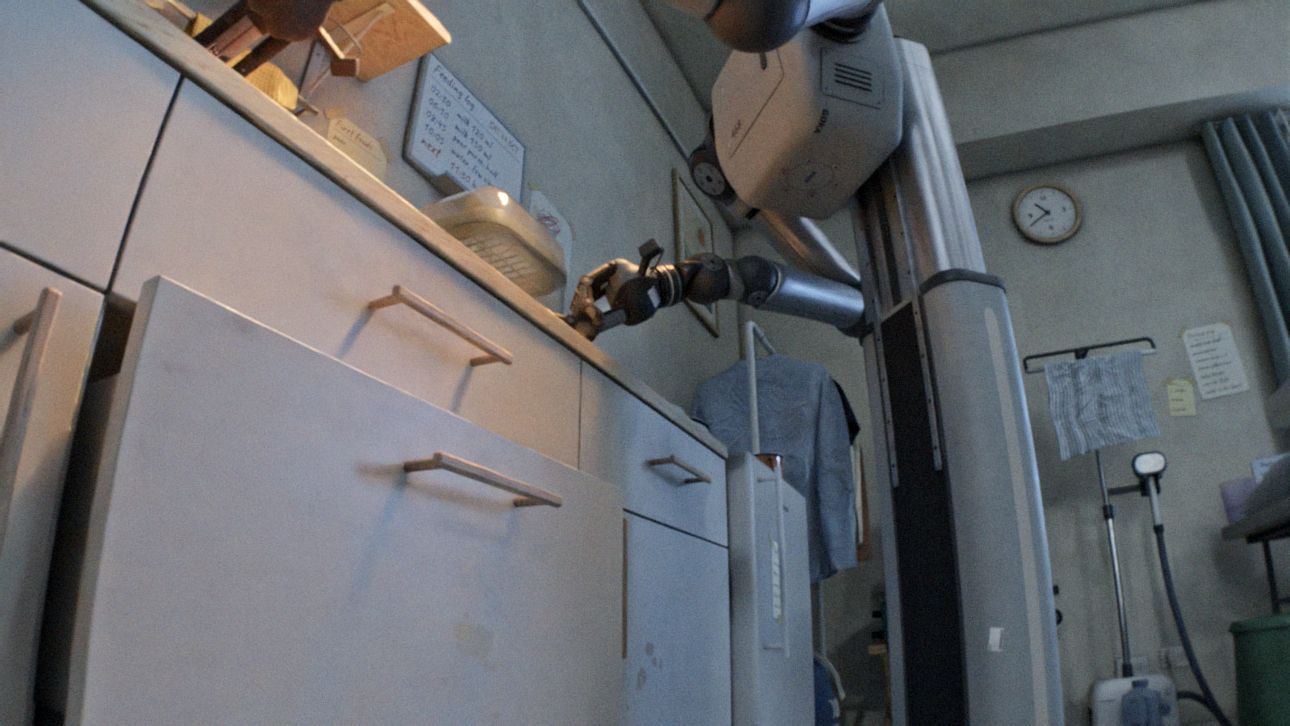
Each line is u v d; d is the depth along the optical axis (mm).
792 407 2234
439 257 632
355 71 644
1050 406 2259
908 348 918
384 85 1299
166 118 389
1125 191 2738
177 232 388
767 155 988
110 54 350
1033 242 2871
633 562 889
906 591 863
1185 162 2640
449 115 1470
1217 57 2412
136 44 366
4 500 249
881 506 944
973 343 824
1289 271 2169
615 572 720
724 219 3473
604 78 2336
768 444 2229
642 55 2747
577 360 836
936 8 2780
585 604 655
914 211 933
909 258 925
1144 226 2659
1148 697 1795
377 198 554
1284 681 1293
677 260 2690
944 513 812
